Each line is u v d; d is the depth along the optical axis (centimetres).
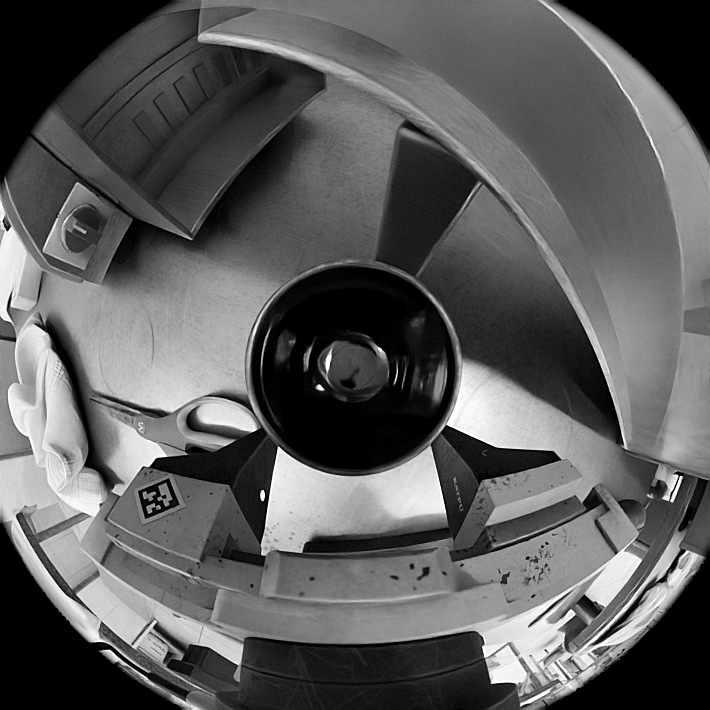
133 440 15.8
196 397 16.4
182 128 11.8
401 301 12.2
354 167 18.1
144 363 16.4
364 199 17.9
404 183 6.2
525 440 17.2
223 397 15.4
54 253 7.0
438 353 11.7
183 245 17.2
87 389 15.8
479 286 17.8
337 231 17.7
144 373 16.3
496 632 15.4
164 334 16.7
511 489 6.2
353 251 17.6
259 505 8.5
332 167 18.1
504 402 17.3
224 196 17.6
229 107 13.5
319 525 16.2
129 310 16.6
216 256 17.2
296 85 15.0
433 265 17.7
